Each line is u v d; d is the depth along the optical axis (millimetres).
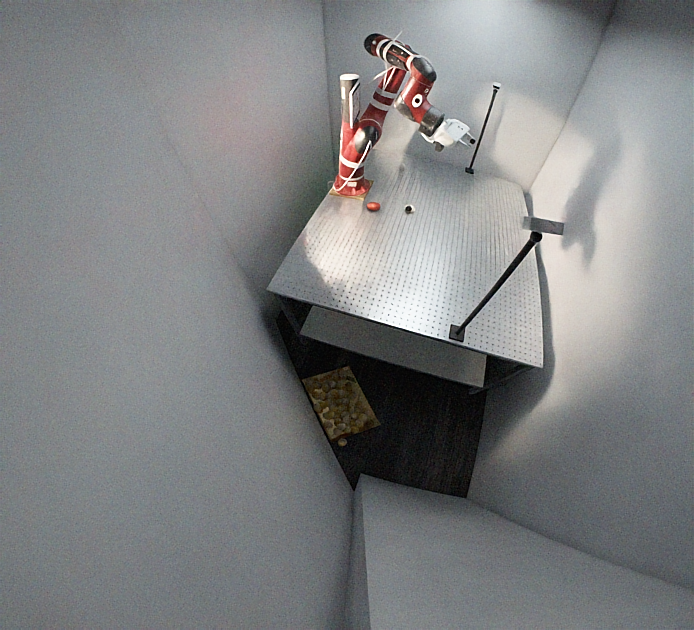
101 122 205
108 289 191
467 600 213
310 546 342
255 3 502
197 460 223
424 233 1159
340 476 1086
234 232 1034
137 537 97
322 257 1086
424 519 636
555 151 1099
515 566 325
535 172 1332
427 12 740
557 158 1077
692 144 252
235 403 412
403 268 1054
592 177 763
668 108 294
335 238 1142
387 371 1552
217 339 470
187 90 518
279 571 217
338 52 1057
